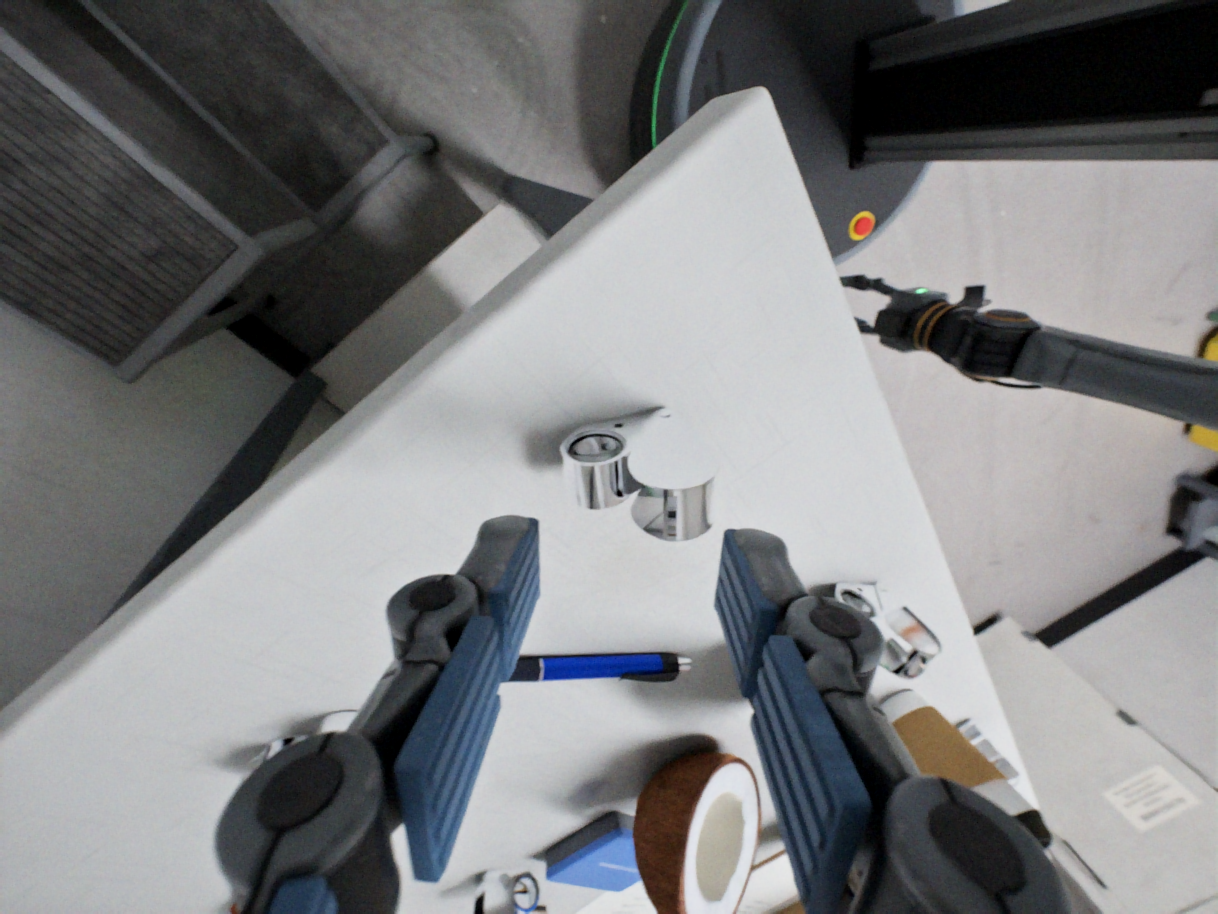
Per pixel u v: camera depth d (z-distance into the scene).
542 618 0.230
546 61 0.823
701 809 0.295
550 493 0.191
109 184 0.415
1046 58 0.497
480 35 0.784
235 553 0.170
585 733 0.298
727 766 0.321
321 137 0.610
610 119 0.891
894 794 0.051
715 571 0.245
